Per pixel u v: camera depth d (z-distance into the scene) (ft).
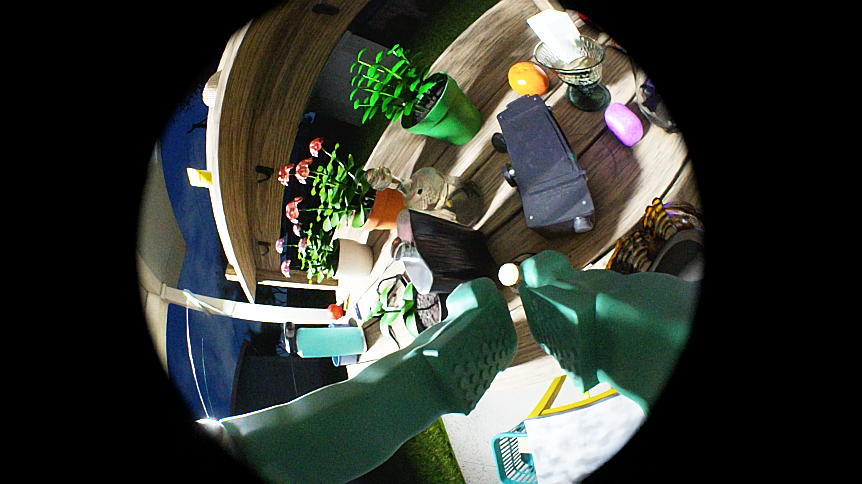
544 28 0.263
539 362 0.541
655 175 0.233
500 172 0.809
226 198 0.776
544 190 0.429
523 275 0.175
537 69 0.466
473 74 0.949
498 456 1.760
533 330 0.168
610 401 0.374
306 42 0.475
